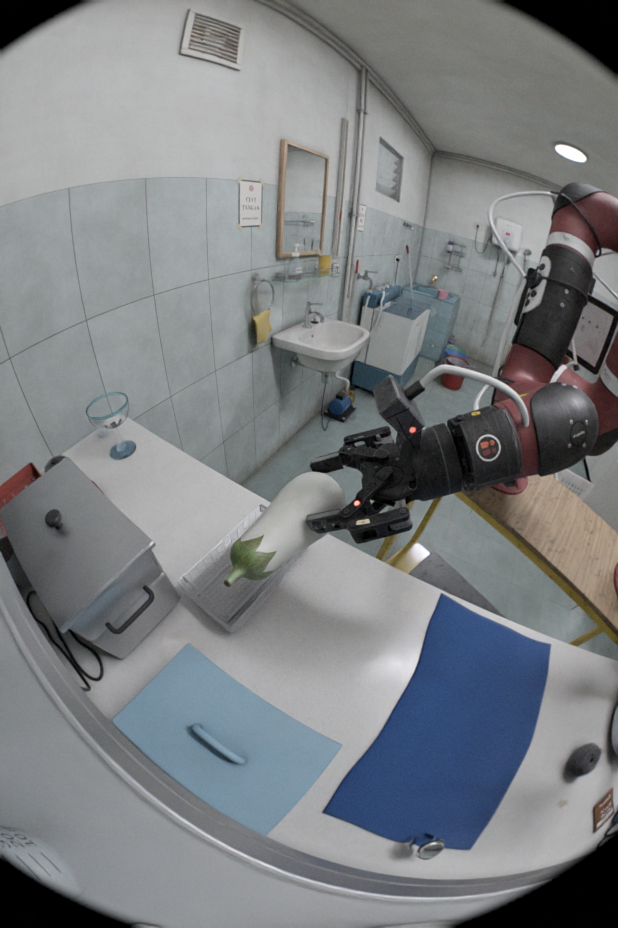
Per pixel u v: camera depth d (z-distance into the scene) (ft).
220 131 2.167
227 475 5.629
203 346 3.830
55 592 0.941
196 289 3.286
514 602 4.236
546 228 7.003
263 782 0.745
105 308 2.431
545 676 1.153
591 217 0.685
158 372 3.382
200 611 1.592
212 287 3.477
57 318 2.045
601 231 0.695
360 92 3.108
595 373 1.436
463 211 8.678
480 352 11.855
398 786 0.839
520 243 7.688
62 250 1.755
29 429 2.204
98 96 0.930
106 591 1.021
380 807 0.751
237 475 5.938
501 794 0.632
